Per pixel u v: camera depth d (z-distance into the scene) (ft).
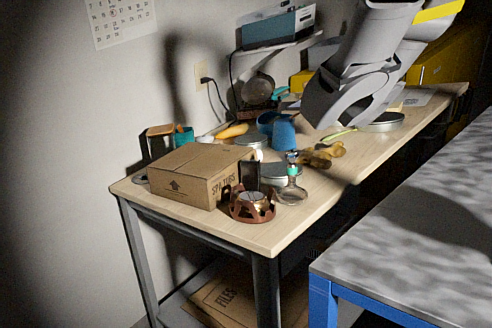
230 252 2.729
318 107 1.752
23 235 3.316
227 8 4.212
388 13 1.340
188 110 4.259
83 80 3.293
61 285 3.745
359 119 1.753
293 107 4.284
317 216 2.315
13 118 2.978
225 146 2.987
